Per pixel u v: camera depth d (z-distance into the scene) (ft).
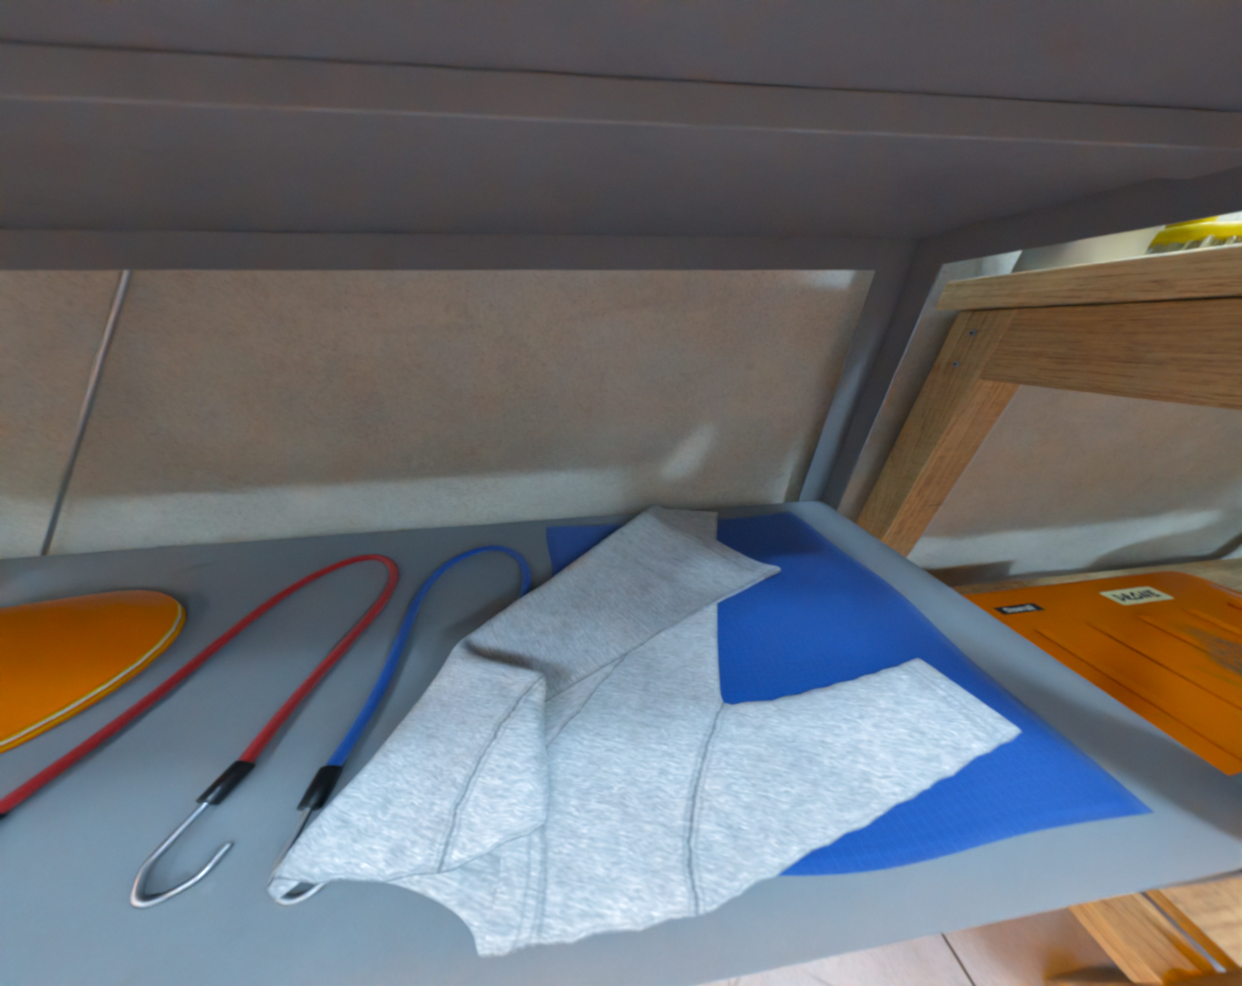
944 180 0.617
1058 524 2.085
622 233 0.922
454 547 1.318
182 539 1.423
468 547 1.316
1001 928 1.262
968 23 0.295
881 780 0.614
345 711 0.752
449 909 0.491
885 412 1.468
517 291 1.053
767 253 1.006
